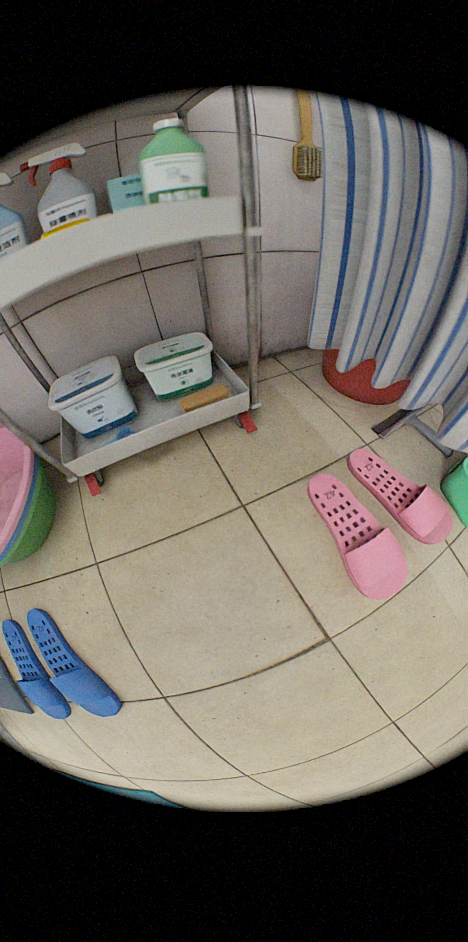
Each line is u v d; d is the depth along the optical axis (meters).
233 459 0.481
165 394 0.466
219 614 0.316
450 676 0.168
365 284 0.234
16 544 0.260
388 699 0.178
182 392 0.480
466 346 0.220
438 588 0.298
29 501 0.294
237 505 0.426
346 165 0.105
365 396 0.535
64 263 0.133
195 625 0.304
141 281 0.354
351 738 0.126
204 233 0.169
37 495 0.315
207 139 0.109
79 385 0.357
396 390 0.494
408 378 0.369
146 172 0.098
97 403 0.373
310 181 0.240
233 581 0.348
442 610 0.270
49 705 0.124
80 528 0.400
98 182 0.136
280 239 0.373
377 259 0.199
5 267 0.097
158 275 0.359
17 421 0.438
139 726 0.159
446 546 0.343
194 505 0.428
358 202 0.164
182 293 0.415
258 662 0.263
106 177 0.133
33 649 0.229
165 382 0.439
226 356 0.614
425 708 0.131
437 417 0.530
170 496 0.440
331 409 0.552
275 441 0.503
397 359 0.304
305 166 0.185
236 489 0.444
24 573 0.332
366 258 0.202
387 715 0.150
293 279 0.481
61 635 0.263
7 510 0.389
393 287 0.264
